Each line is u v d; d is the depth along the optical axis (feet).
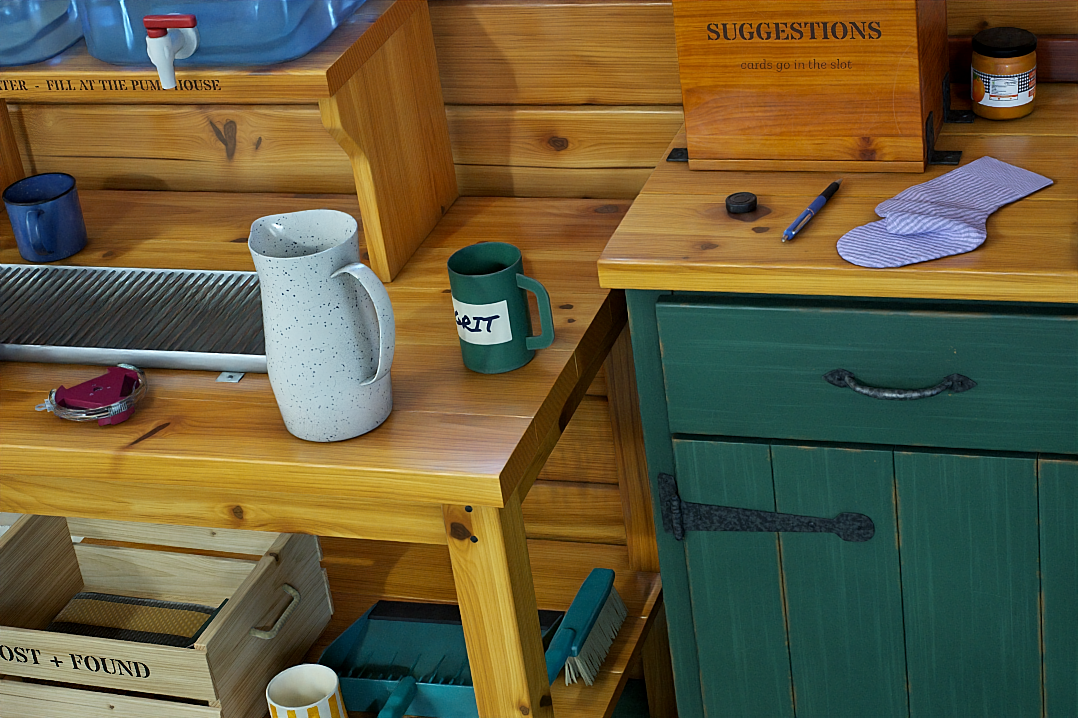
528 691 7.245
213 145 8.913
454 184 8.509
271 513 7.263
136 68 7.606
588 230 8.140
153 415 7.325
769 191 7.147
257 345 7.519
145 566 9.136
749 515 7.205
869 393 6.728
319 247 7.040
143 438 7.196
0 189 9.005
